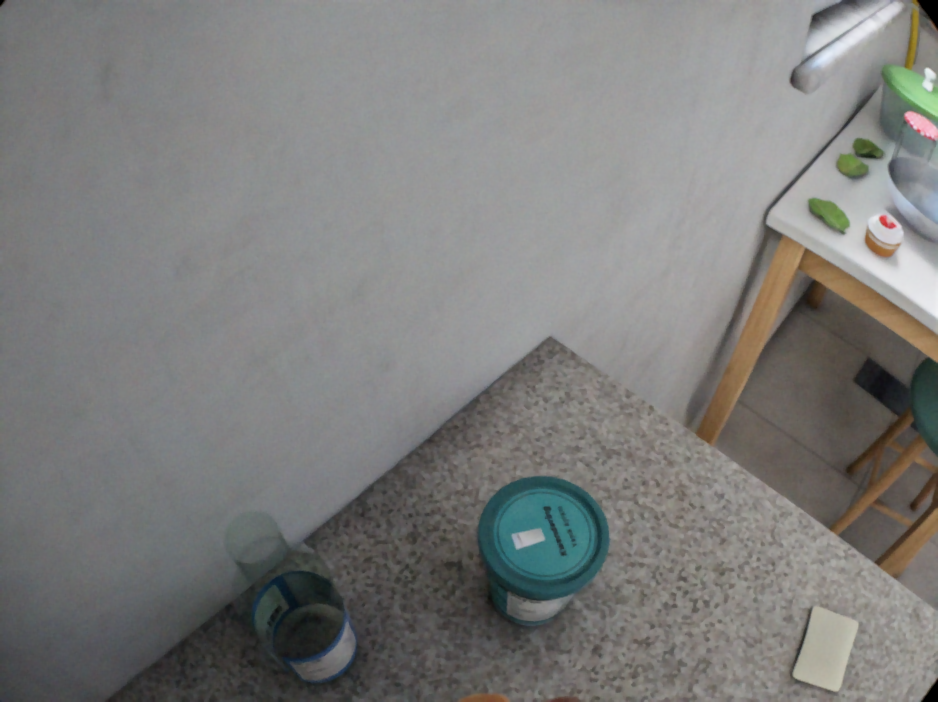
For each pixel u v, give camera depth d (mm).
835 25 884
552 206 475
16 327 217
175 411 308
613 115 469
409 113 318
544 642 422
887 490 1483
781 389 1699
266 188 279
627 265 654
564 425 536
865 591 431
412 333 430
